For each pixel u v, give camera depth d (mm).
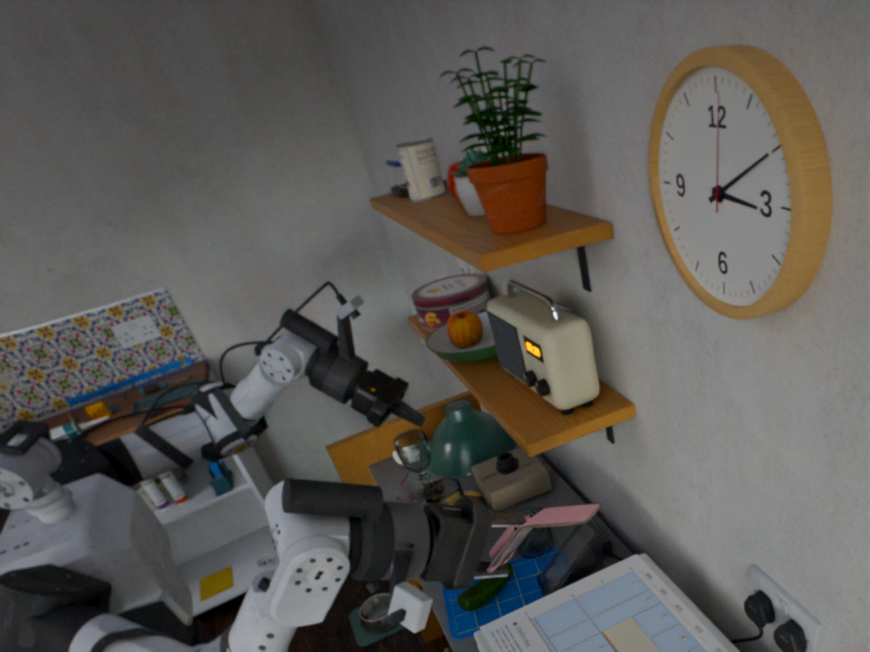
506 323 1011
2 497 717
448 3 933
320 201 2151
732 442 830
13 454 722
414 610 572
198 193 1930
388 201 1210
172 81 1734
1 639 648
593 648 960
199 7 1673
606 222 824
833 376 604
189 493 2255
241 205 2020
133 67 1675
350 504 591
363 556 621
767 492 811
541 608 1030
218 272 2106
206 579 2527
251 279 2183
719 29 496
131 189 1829
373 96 1629
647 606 1013
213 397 1061
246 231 2077
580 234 812
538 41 755
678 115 563
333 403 2660
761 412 740
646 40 582
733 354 734
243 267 2143
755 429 768
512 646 977
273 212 2089
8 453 715
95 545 767
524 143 938
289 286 2274
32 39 1549
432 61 1114
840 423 628
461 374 1200
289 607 586
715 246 620
